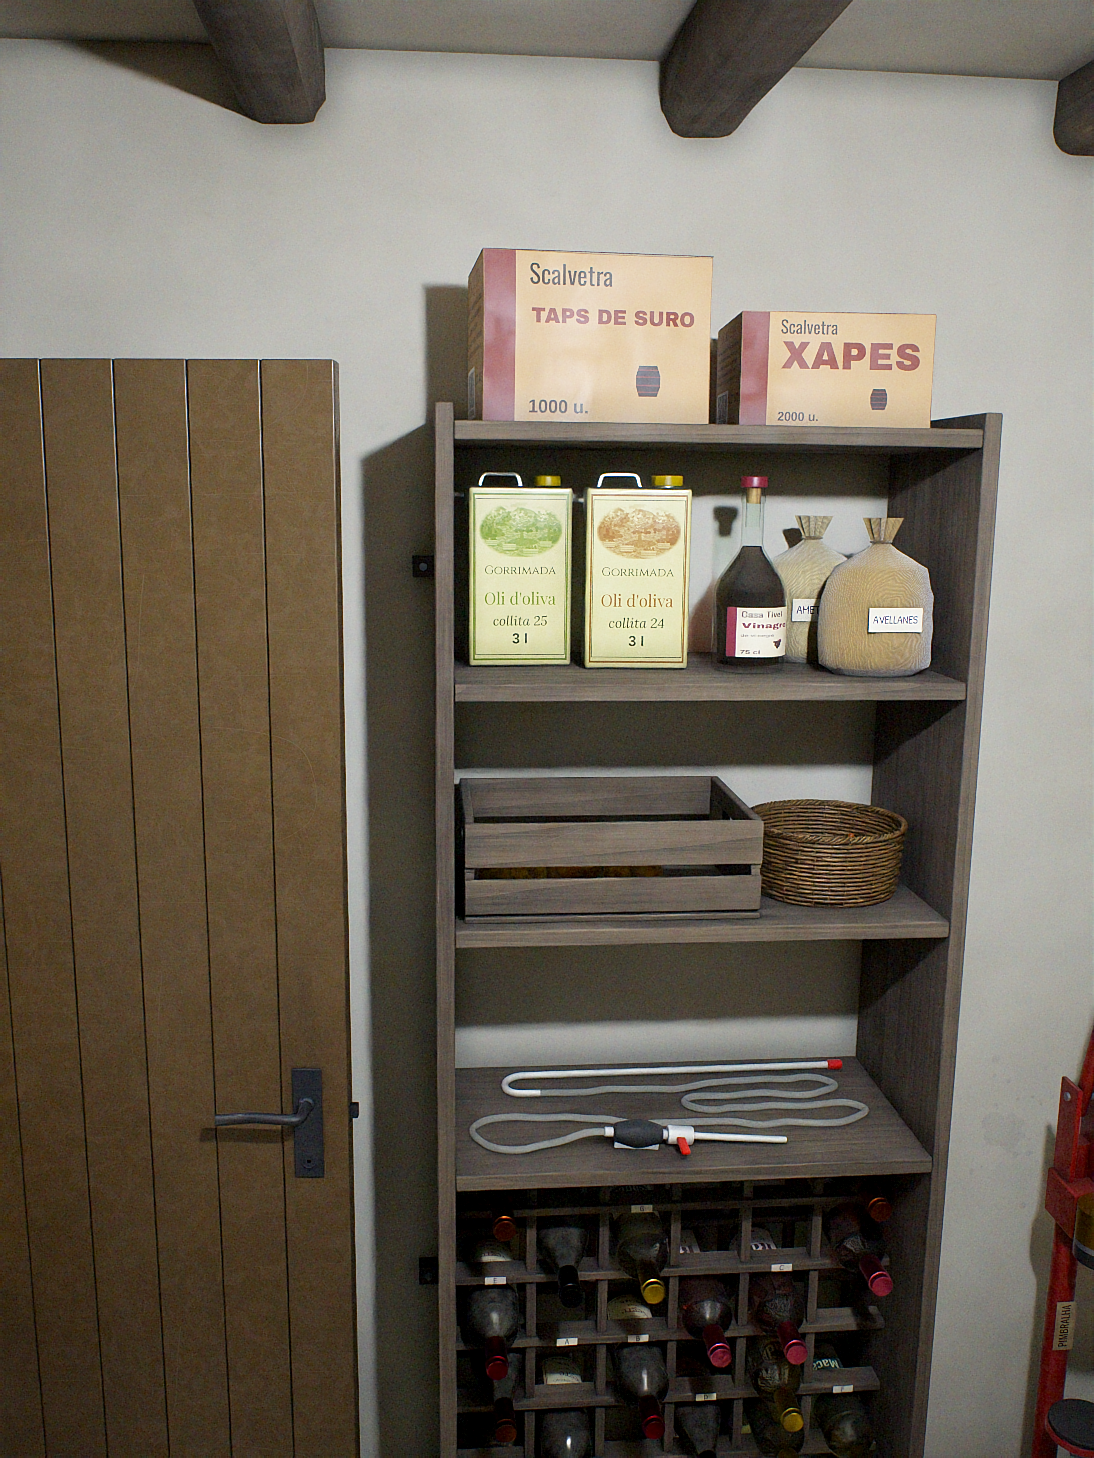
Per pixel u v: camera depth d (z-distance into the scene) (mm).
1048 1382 1919
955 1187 2106
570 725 1908
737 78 1526
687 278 1547
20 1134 1781
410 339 1788
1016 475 1899
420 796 1907
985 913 2022
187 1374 1843
